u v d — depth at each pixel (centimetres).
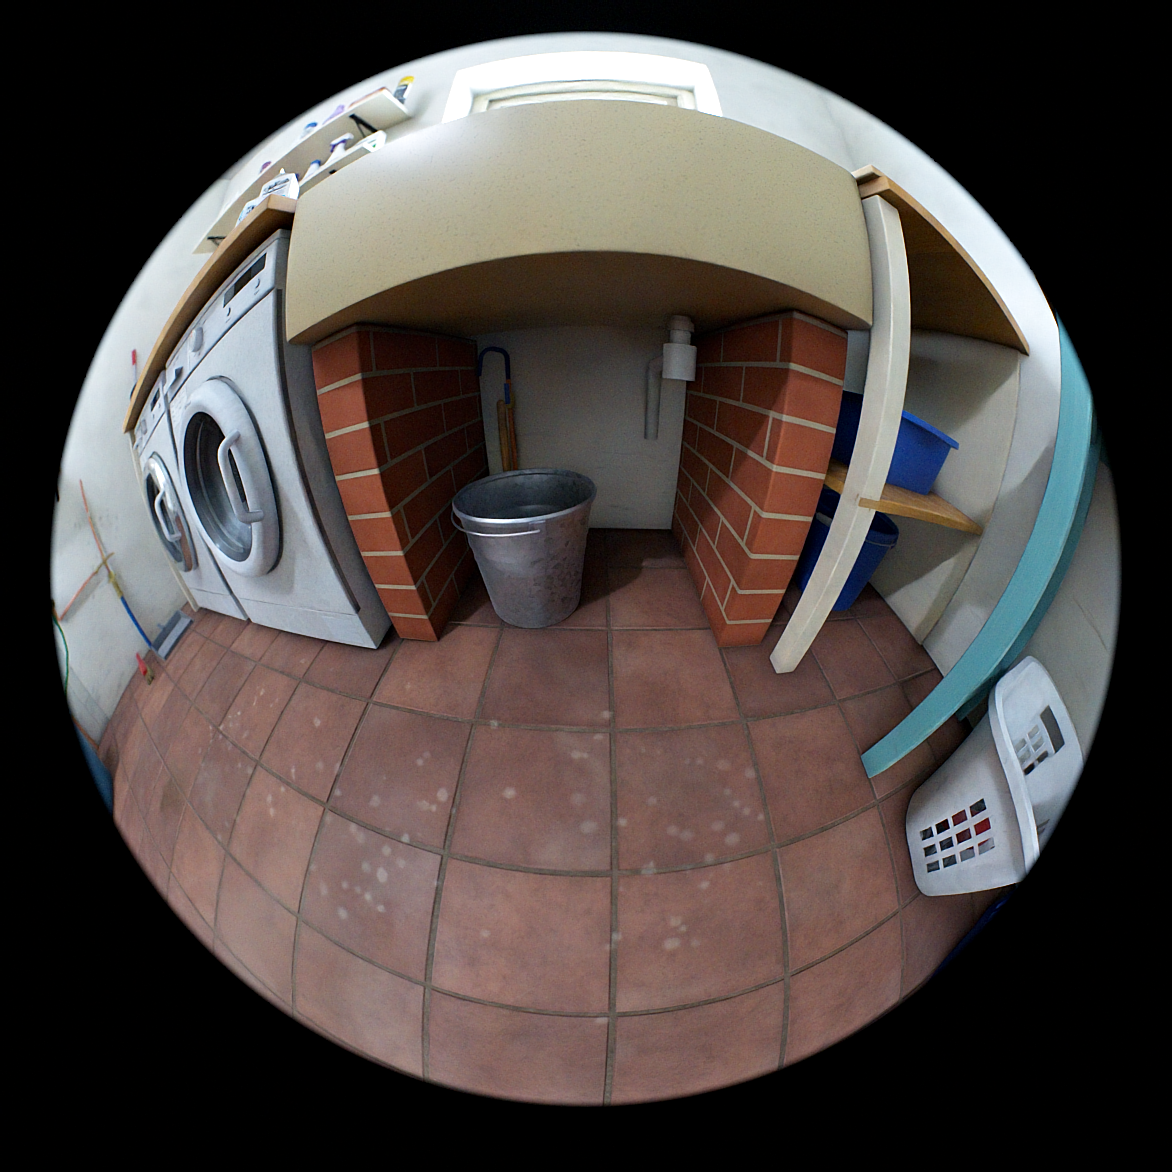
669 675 54.2
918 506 31.0
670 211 15.1
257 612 53.5
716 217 14.8
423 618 56.3
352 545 48.4
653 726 45.9
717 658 56.8
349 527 47.2
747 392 41.8
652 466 89.4
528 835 31.2
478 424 78.2
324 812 26.9
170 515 28.9
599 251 18.9
